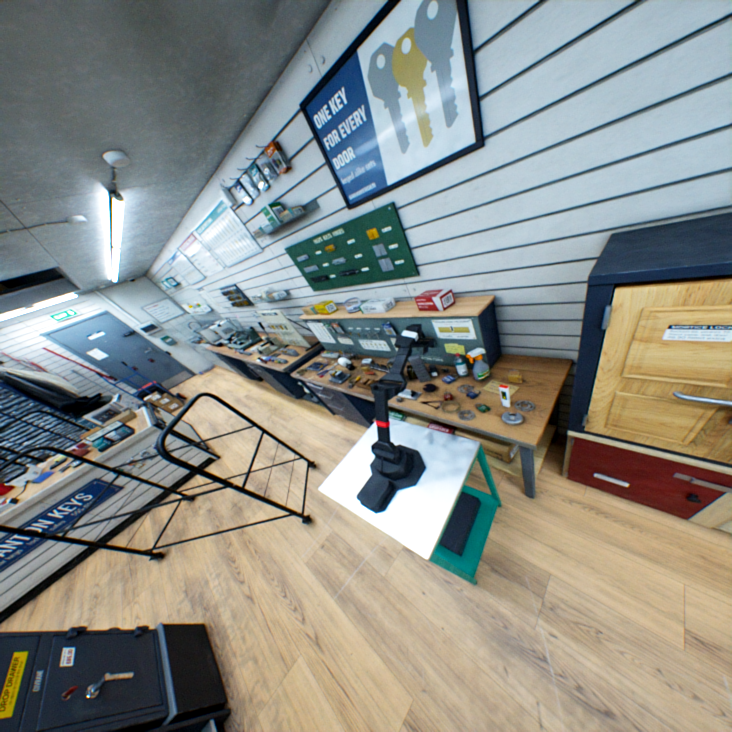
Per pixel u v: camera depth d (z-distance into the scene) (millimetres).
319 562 1433
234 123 1054
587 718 792
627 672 836
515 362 1236
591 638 916
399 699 939
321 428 2464
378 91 765
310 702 1003
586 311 609
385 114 799
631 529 1129
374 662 1039
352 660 1064
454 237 1002
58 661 859
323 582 1342
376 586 1253
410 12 615
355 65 747
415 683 959
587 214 731
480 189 824
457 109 702
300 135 1008
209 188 1590
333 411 2369
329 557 1439
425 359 1463
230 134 1124
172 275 3610
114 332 4425
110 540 2104
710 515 937
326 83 819
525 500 1363
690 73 492
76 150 866
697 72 488
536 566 1127
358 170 984
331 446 2205
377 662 1036
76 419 3505
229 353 3042
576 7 502
